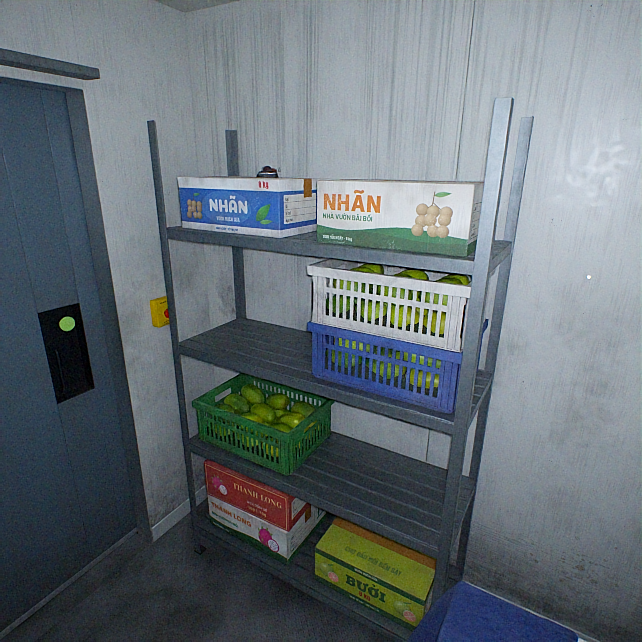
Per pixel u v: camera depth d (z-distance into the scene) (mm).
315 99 1613
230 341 1798
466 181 1306
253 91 1734
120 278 1753
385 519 1502
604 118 1205
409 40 1397
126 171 1694
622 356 1344
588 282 1335
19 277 1537
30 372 1627
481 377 1508
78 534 1925
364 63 1488
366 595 1662
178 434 2188
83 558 1969
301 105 1647
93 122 1551
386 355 1325
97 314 1818
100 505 1998
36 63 1301
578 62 1199
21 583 1740
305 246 1310
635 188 1213
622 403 1381
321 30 1530
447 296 1219
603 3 1140
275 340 1813
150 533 2143
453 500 1294
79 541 1936
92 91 1529
